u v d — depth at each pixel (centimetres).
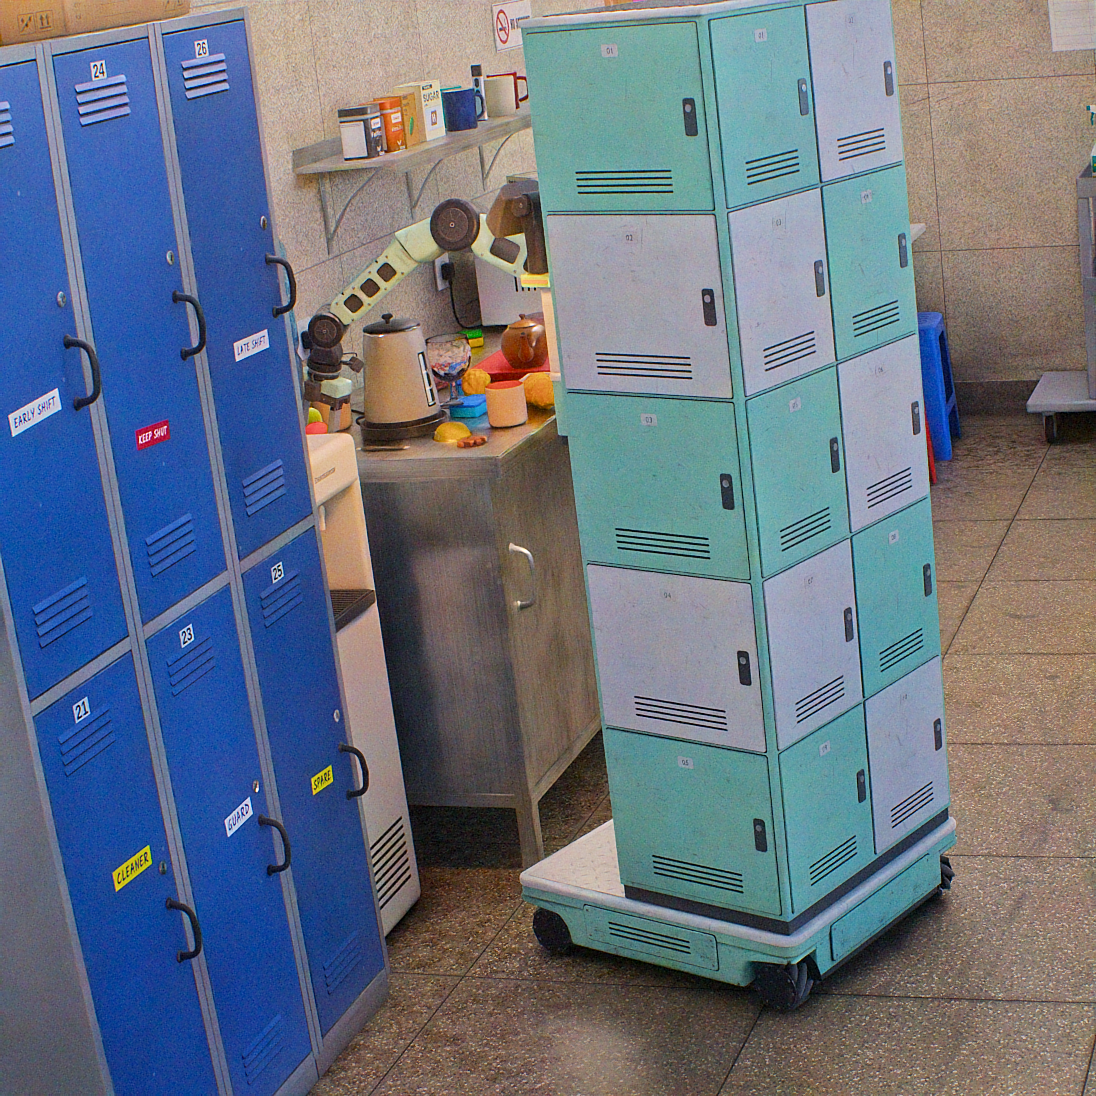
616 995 401.3
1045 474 713.3
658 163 346.5
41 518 299.6
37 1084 316.7
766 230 351.6
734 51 339.9
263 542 362.3
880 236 378.4
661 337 356.8
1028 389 793.0
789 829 375.4
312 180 480.6
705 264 347.0
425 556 434.4
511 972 414.5
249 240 357.1
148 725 326.9
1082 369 786.0
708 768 379.1
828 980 398.2
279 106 465.1
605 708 389.7
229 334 351.0
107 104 314.1
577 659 472.9
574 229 361.0
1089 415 783.6
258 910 359.3
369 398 445.5
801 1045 376.4
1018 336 789.0
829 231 365.8
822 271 365.1
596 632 385.4
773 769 370.7
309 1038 376.3
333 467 409.6
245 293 356.0
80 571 309.2
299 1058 372.1
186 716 337.8
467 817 489.3
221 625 348.6
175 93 333.3
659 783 387.2
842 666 383.0
